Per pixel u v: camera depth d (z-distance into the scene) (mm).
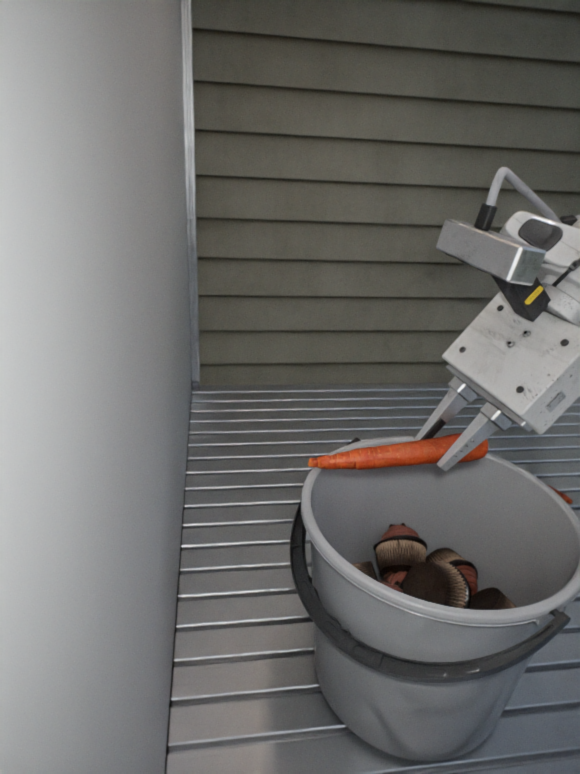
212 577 760
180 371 861
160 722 490
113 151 284
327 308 1625
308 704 597
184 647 654
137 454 361
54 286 174
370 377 1748
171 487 649
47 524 164
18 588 139
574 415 1305
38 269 158
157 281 509
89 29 230
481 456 490
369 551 704
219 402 1266
